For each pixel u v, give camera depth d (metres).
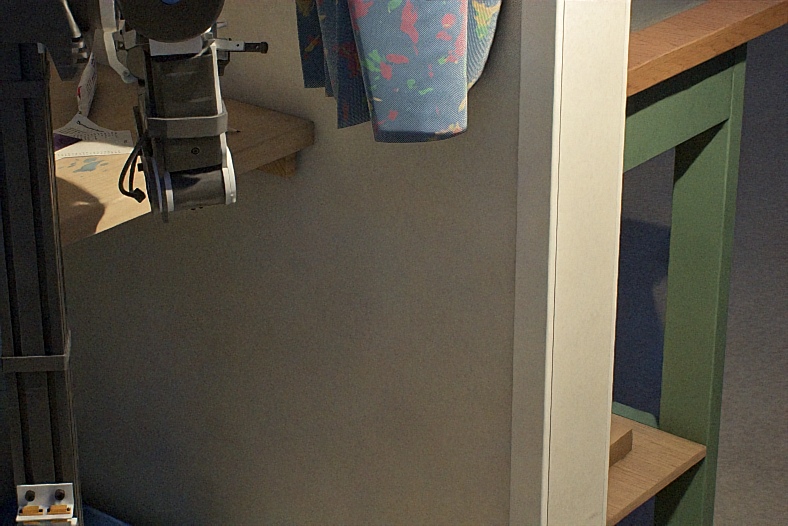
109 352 2.694
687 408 2.959
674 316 2.919
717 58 2.671
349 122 2.081
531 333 2.171
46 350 1.917
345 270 2.345
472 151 2.158
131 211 2.087
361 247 2.316
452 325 2.261
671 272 2.897
